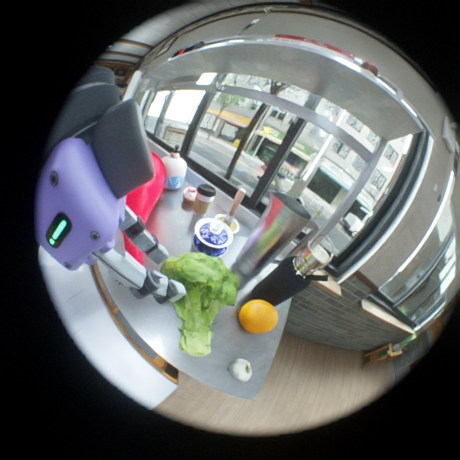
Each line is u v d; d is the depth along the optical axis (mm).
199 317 131
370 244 459
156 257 99
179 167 397
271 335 199
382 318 386
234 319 206
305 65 144
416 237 280
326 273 583
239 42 113
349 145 269
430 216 206
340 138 274
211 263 157
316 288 604
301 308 695
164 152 574
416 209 263
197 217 405
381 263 411
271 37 157
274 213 236
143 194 201
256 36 164
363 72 68
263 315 175
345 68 87
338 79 133
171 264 132
